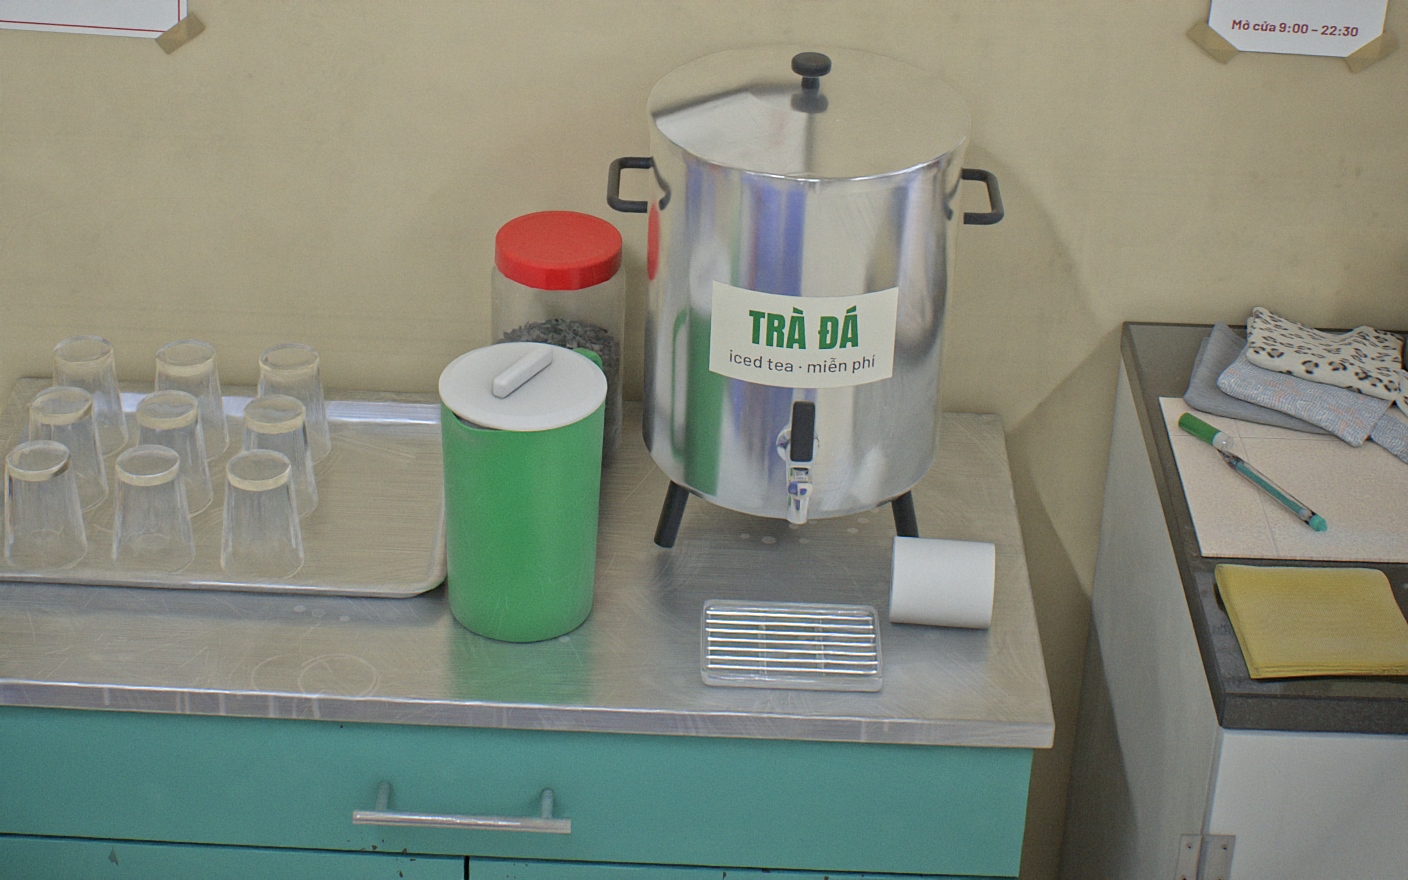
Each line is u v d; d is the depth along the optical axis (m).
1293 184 2.392
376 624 2.178
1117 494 2.456
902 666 2.143
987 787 2.126
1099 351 2.469
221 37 2.368
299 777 2.145
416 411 2.449
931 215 2.116
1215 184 2.394
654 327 2.207
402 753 2.132
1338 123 2.365
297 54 2.372
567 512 2.116
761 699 2.101
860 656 2.150
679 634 2.175
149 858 2.186
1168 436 2.272
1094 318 2.455
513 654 2.146
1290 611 2.037
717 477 2.191
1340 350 2.340
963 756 2.114
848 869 2.165
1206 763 2.010
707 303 2.134
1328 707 1.953
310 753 2.135
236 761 2.141
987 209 2.413
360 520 2.308
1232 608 2.039
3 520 2.293
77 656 2.129
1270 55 2.340
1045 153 2.387
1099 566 2.541
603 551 2.279
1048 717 2.087
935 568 2.159
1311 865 2.012
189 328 2.493
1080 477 2.527
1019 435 2.510
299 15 2.357
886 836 2.150
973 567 2.158
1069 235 2.421
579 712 2.090
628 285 2.458
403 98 2.387
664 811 2.147
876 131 2.106
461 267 2.456
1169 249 2.423
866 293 2.107
